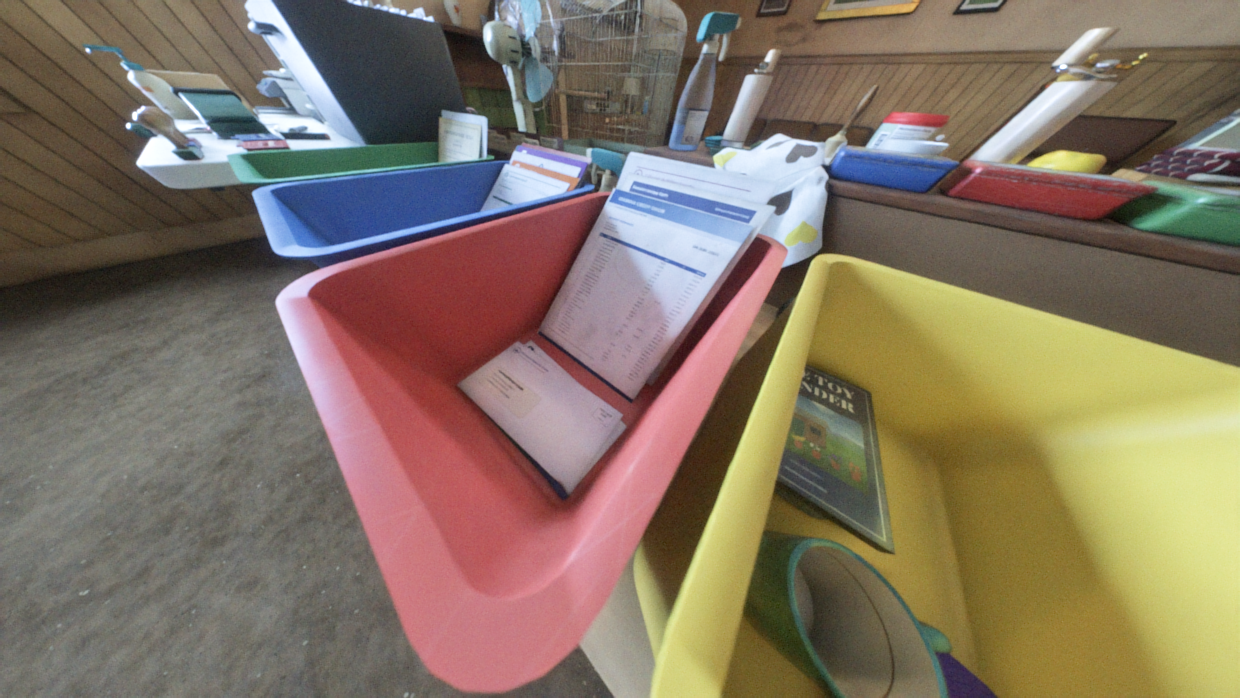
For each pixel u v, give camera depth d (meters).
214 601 0.488
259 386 0.829
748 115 0.582
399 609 0.065
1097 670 0.141
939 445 0.276
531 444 0.266
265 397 0.802
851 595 0.165
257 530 0.567
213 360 0.894
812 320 0.167
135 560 0.522
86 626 0.458
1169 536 0.149
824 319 0.284
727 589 0.071
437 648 0.061
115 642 0.447
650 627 0.114
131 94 1.098
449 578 0.070
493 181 0.504
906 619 0.137
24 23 0.906
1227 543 0.136
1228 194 0.277
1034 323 0.189
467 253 0.247
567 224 0.337
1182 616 0.133
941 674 0.122
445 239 0.226
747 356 0.321
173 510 0.585
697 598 0.069
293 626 0.471
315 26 0.462
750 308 0.173
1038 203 0.352
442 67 0.618
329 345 0.128
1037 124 0.394
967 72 1.969
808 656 0.126
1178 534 0.148
